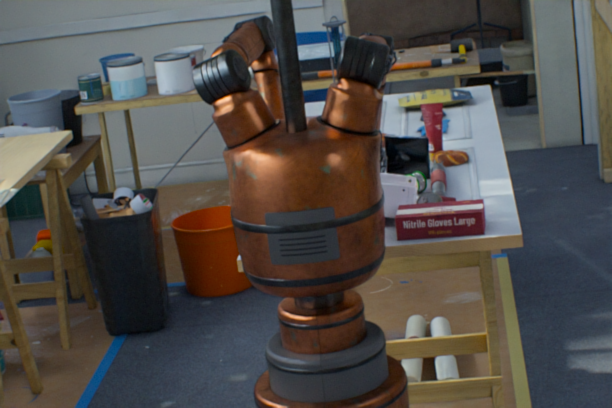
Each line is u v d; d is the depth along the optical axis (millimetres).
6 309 4737
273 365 3418
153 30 7441
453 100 5151
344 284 3269
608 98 6572
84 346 5362
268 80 3613
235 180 3264
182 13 7384
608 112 6592
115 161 7674
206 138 7590
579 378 4499
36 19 7479
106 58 6352
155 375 4989
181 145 7614
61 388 4968
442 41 10536
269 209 3203
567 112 7373
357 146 3231
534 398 4397
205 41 7434
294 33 3236
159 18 7403
